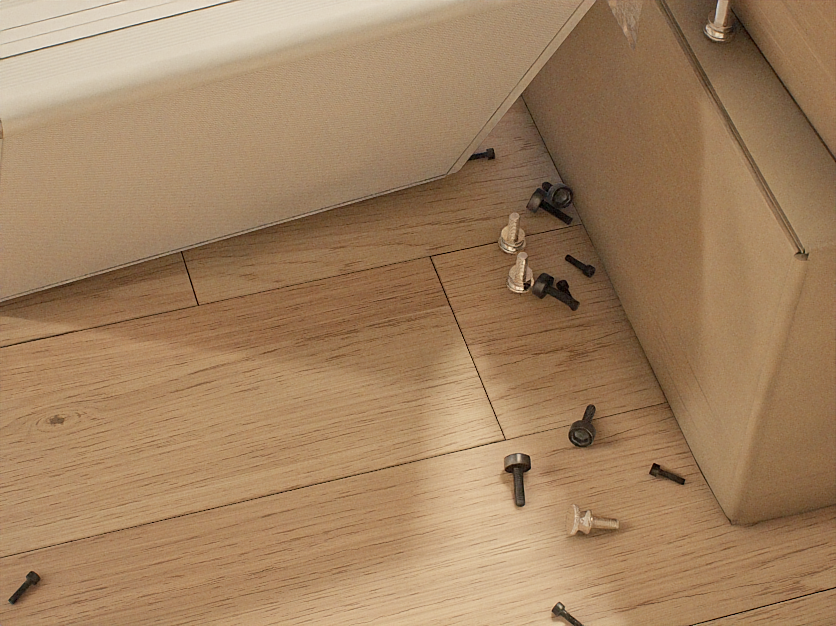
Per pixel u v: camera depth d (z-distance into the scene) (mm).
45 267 1378
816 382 1234
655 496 1353
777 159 1171
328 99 1210
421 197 1508
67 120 1079
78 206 1256
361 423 1381
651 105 1298
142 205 1305
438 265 1469
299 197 1426
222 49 1087
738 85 1207
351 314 1438
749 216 1186
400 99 1264
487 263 1471
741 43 1228
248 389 1395
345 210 1498
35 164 1140
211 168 1274
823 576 1320
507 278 1459
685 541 1333
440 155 1444
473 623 1290
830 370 1229
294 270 1461
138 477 1348
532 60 1278
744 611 1304
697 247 1276
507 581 1310
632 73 1319
